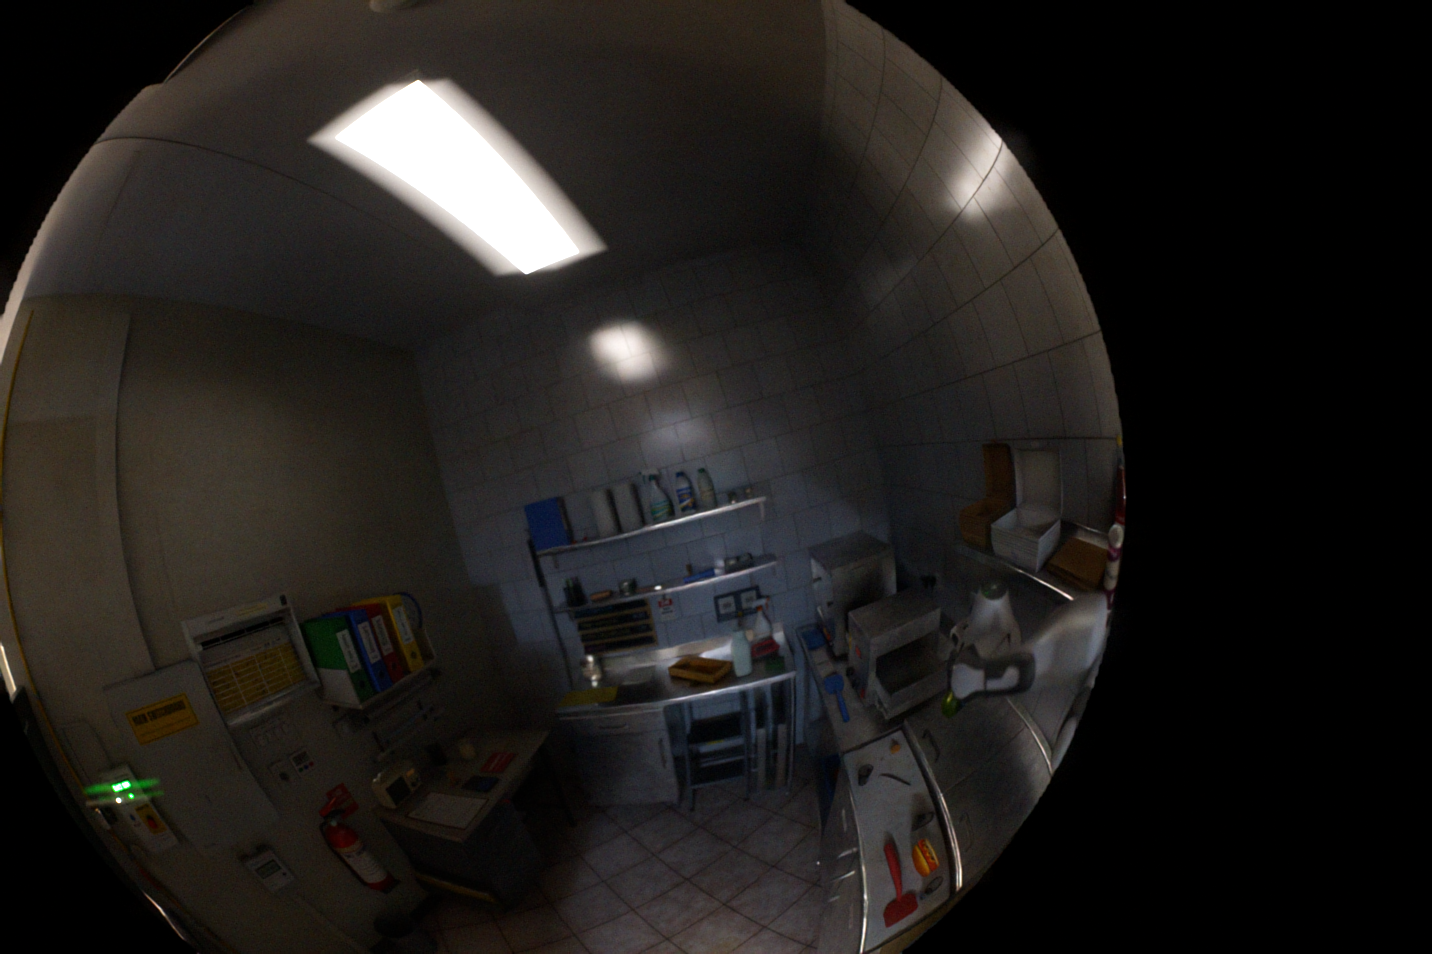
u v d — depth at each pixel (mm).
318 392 1797
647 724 1789
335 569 1681
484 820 1284
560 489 2365
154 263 676
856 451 1753
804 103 590
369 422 2121
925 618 874
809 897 659
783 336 1847
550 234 1422
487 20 349
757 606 1908
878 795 551
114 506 678
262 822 723
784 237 1709
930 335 827
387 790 1313
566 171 1115
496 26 379
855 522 1782
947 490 985
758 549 2003
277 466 1497
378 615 1488
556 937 934
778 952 392
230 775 728
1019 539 352
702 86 643
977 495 750
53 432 393
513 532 2489
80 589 479
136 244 507
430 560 2329
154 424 908
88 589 518
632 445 2204
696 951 627
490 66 542
